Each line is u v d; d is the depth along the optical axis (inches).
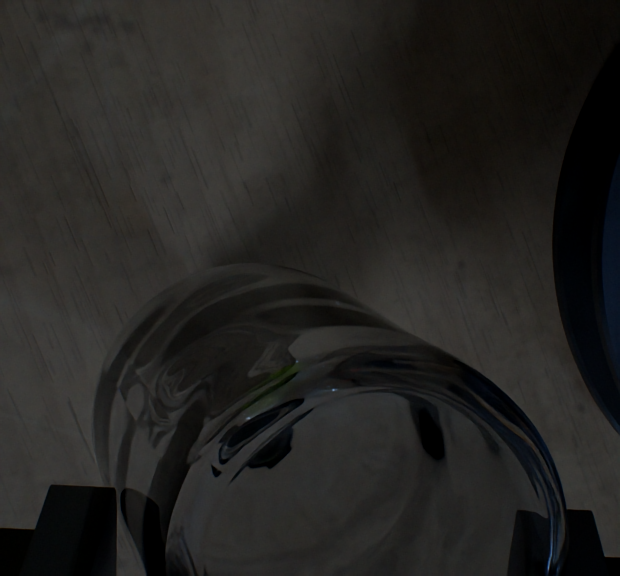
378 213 10.66
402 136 10.63
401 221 10.70
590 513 7.60
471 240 10.81
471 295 10.85
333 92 10.50
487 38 10.66
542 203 10.87
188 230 10.43
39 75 10.13
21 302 10.28
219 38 10.32
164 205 10.38
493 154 10.76
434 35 10.58
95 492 7.58
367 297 10.71
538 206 10.87
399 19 10.53
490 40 10.66
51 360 10.36
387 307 10.75
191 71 10.31
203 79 10.33
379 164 10.62
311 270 10.62
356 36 10.49
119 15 10.18
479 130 10.72
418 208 10.71
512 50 10.70
